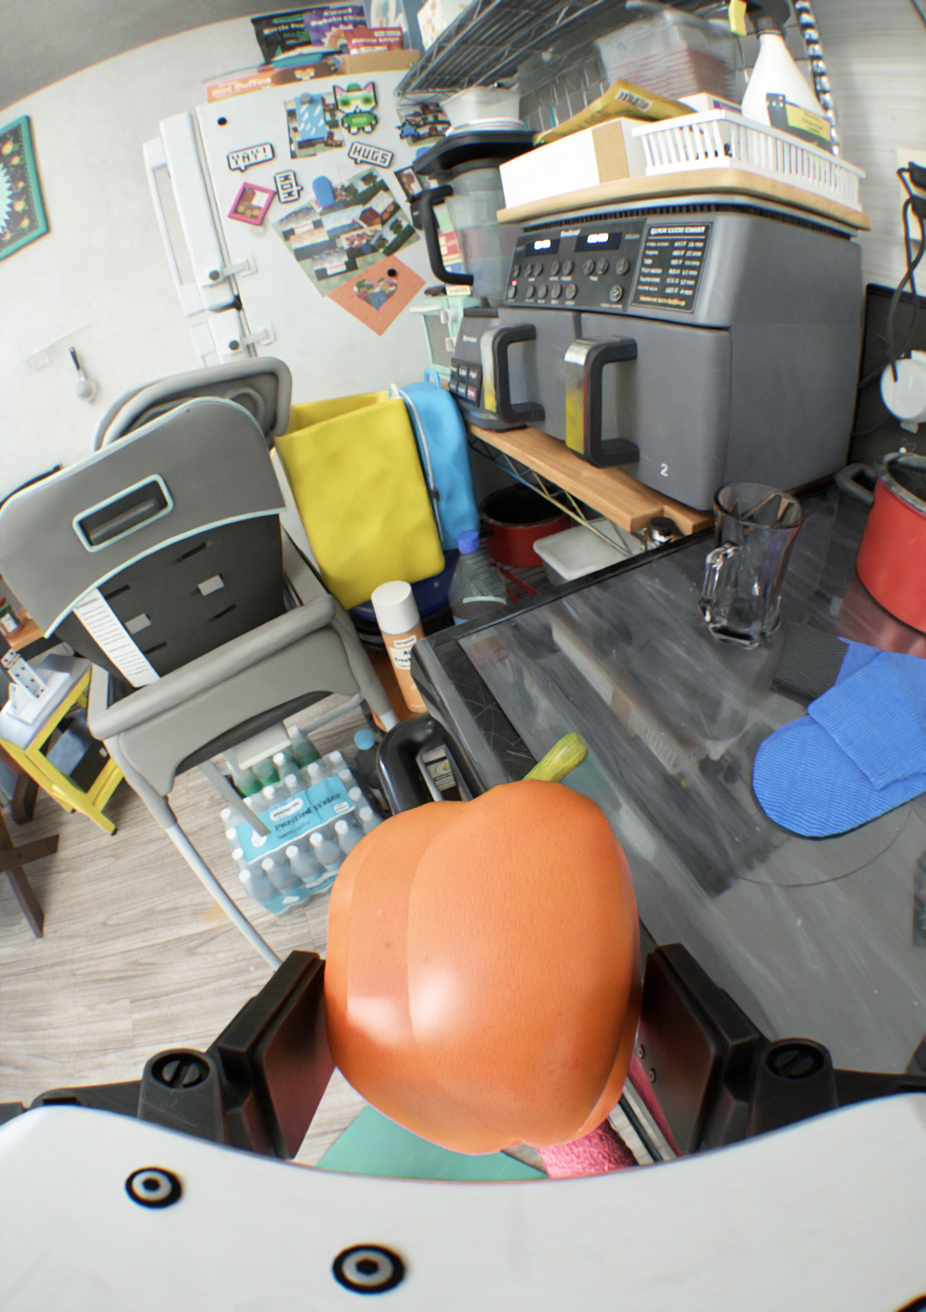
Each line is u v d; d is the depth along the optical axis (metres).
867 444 0.453
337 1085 0.764
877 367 0.391
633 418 0.437
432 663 0.378
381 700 0.828
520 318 0.539
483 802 0.098
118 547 0.502
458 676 0.361
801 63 0.231
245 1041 0.056
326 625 0.749
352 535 0.762
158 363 1.392
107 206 0.972
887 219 0.304
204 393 0.549
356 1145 0.644
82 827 1.361
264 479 0.593
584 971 0.069
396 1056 0.065
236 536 0.608
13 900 1.119
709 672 0.326
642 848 0.243
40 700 1.152
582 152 0.335
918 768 0.211
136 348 1.325
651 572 0.422
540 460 0.631
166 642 0.625
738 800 0.250
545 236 0.471
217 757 1.547
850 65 0.180
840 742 0.245
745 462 0.398
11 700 1.131
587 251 0.413
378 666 1.013
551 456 0.636
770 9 0.136
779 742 0.264
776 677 0.301
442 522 0.862
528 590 1.071
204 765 0.789
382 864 0.093
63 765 1.258
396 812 0.361
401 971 0.076
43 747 1.655
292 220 0.759
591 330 0.438
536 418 0.591
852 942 0.169
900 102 0.169
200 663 0.620
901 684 0.251
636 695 0.323
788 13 0.135
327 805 1.113
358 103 0.630
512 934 0.074
